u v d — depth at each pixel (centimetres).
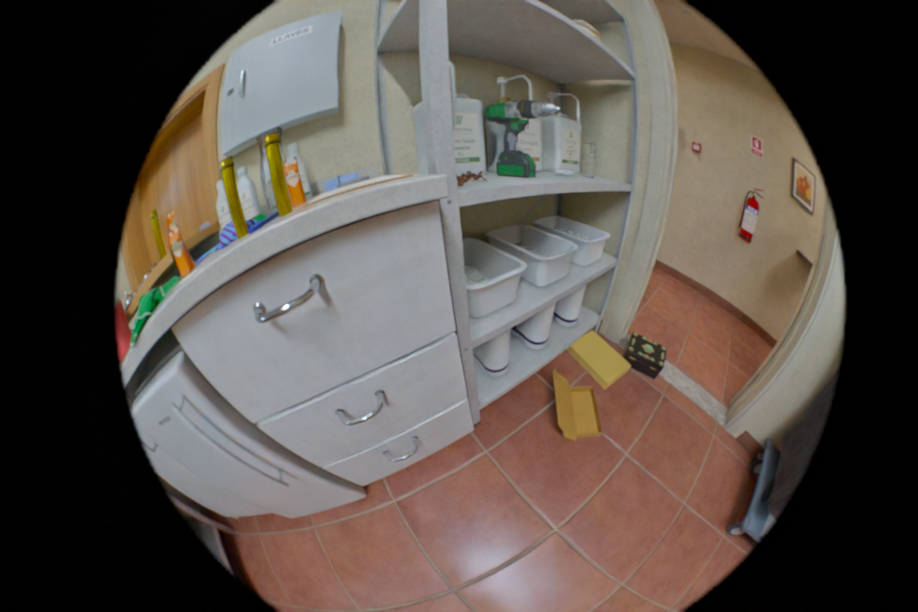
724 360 87.9
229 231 17.0
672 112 41.8
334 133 42.9
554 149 72.1
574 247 73.4
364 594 20.7
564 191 49.7
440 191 25.6
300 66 19.3
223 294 15.1
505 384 86.3
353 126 45.0
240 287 16.8
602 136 73.8
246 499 21.3
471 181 48.3
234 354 18.3
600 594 19.2
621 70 38.2
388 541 44.1
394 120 50.8
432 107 24.5
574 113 77.5
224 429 16.7
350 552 36.1
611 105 60.6
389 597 22.7
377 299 30.5
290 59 15.4
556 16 18.1
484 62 50.4
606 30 31.8
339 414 33.9
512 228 93.8
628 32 24.0
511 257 67.7
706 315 125.3
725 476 35.3
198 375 13.9
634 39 26.9
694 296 147.1
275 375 24.2
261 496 25.4
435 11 12.3
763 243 72.7
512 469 69.6
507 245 79.0
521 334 102.4
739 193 79.7
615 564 29.1
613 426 77.6
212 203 25.7
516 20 22.7
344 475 45.5
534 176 54.9
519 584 31.1
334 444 38.0
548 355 96.6
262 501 25.9
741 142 51.7
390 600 21.5
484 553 43.0
